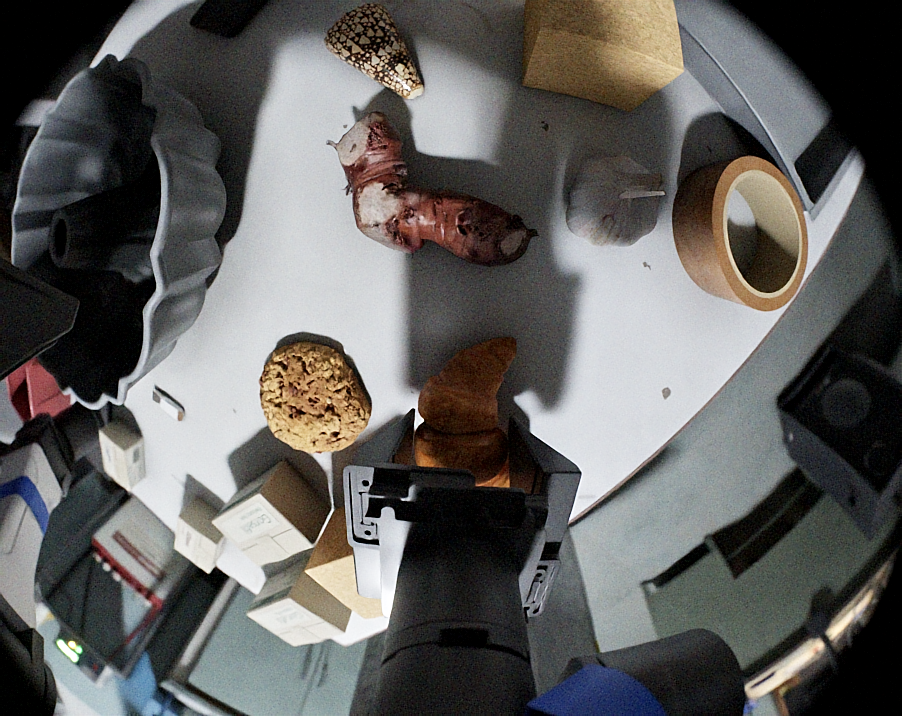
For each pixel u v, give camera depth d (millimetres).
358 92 171
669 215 179
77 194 177
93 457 340
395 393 255
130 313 248
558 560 166
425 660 88
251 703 954
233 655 1080
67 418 257
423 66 160
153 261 133
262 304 238
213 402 280
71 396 316
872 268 570
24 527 124
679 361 218
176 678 833
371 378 252
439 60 157
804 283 169
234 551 369
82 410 280
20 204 121
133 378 165
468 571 124
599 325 217
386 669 92
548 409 246
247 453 297
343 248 217
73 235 131
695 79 127
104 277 233
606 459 257
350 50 137
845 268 636
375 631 400
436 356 240
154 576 1255
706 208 139
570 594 809
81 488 1367
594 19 83
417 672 84
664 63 87
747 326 196
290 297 234
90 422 286
